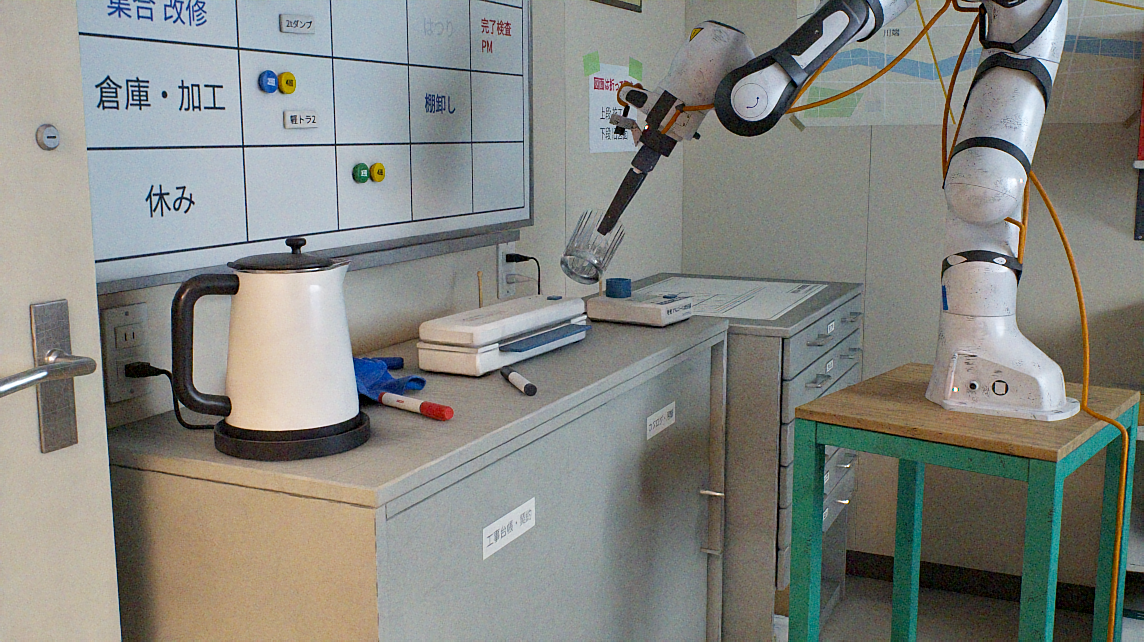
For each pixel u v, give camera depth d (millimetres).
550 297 1957
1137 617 2601
